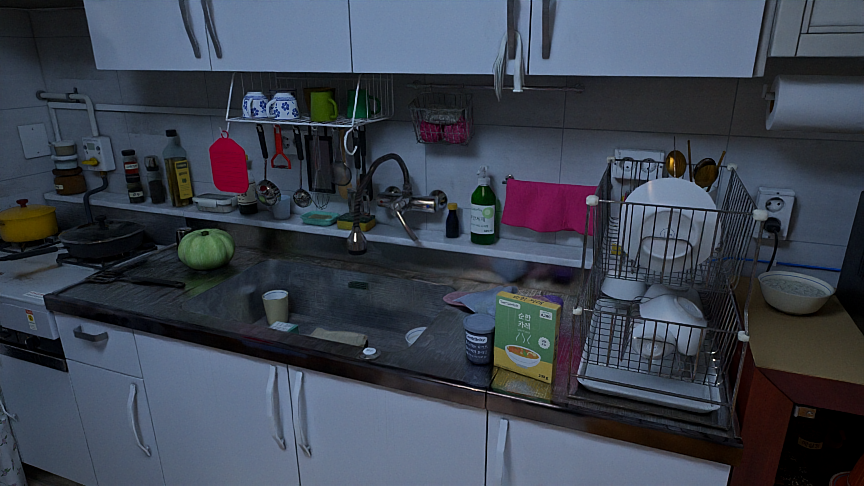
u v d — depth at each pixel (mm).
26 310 1558
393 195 1642
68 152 2114
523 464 1114
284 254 1815
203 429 1455
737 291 1283
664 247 978
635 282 1301
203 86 1862
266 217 1848
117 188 2165
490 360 1180
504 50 1174
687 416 1008
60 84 2101
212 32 1412
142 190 2118
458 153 1607
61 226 2203
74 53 2027
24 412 1760
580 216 1470
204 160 1961
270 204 1673
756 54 1040
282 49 1380
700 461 973
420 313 1639
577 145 1478
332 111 1475
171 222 1974
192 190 2026
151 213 1997
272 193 1650
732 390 1158
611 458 1036
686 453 962
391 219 1758
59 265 1787
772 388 1001
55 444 1752
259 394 1334
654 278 1413
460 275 1615
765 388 1001
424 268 1652
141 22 1512
